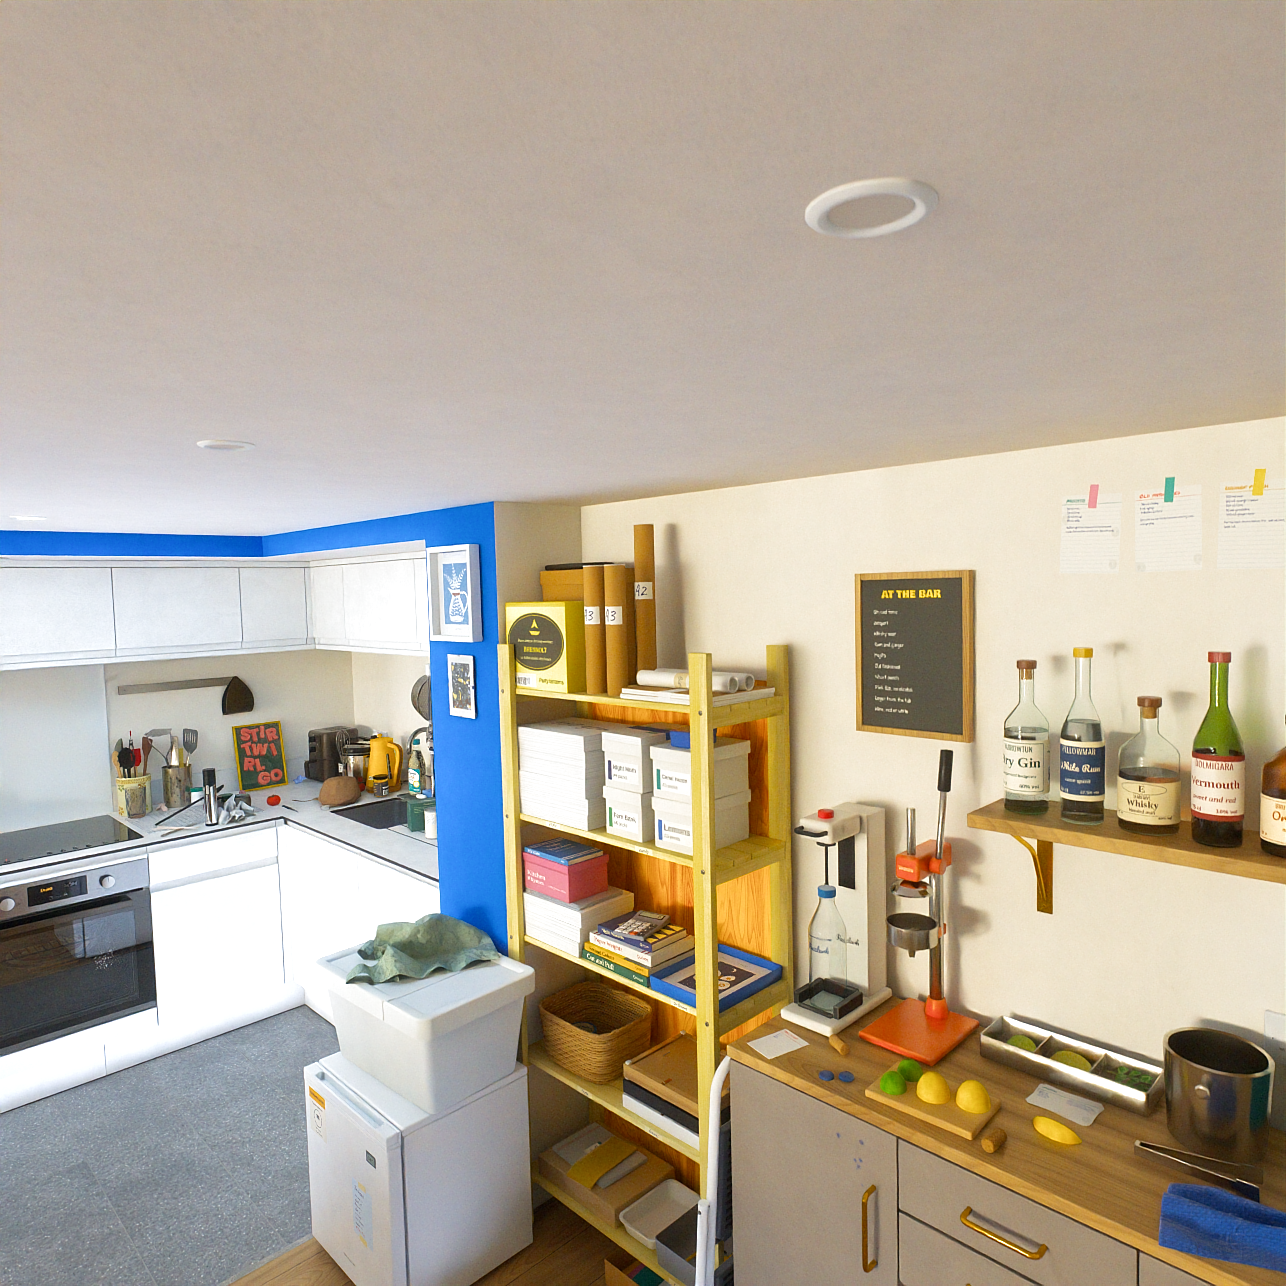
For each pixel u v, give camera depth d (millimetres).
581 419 1305
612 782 2226
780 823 2152
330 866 3490
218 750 4204
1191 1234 1240
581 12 385
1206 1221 1255
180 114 458
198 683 4118
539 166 524
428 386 1073
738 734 2256
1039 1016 1772
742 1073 1764
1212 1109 1390
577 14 386
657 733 2194
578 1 378
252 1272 2385
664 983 2100
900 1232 1527
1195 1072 1402
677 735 2083
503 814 2496
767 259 683
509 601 2497
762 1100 1731
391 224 601
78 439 1365
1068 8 391
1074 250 680
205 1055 3525
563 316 812
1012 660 1766
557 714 2633
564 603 2281
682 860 2031
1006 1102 1569
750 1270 1782
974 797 1841
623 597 2208
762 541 2193
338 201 564
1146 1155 1406
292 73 425
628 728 2283
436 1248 2221
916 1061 1710
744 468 1897
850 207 588
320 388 1070
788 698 2134
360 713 4639
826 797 2104
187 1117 3106
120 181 529
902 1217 1522
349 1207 2286
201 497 2184
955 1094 1574
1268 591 1457
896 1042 1745
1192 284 767
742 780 2150
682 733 2074
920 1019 1834
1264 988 1495
